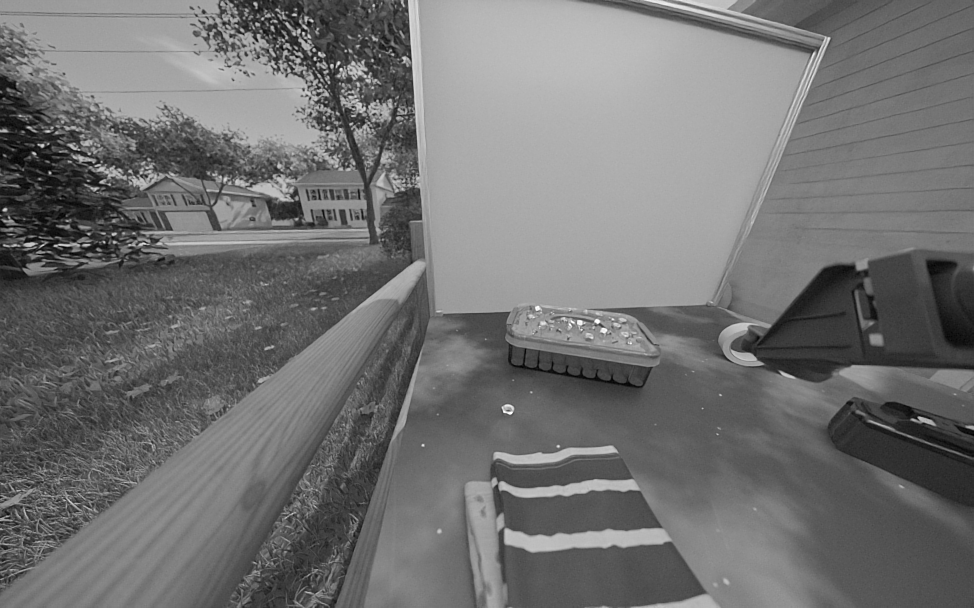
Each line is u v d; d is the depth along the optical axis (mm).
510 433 320
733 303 2088
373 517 410
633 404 371
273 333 1954
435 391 397
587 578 158
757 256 1887
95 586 92
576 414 353
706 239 741
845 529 205
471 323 662
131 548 104
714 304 839
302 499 790
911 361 161
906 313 124
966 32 983
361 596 310
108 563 98
